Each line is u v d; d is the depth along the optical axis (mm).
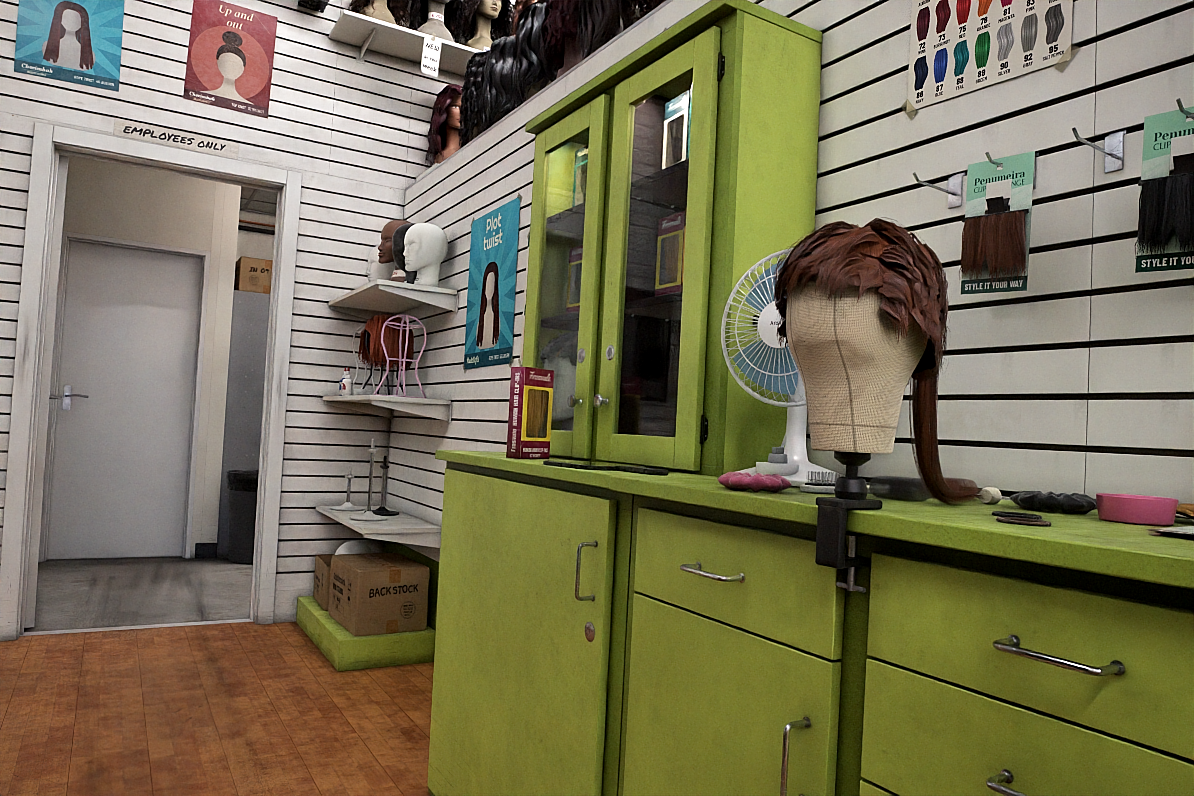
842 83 1604
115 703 2614
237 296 5465
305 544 3828
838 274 865
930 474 1042
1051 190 1224
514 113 2972
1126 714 682
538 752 1578
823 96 1646
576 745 1457
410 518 3555
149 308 5160
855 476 939
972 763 801
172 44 3527
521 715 1649
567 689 1497
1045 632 748
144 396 5147
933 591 853
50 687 2718
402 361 3538
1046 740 740
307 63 3828
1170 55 1088
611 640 1416
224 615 3834
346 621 3260
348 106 3930
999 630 787
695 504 1161
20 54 3233
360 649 3136
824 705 970
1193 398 1054
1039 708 747
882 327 873
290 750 2337
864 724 918
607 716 1412
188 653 3204
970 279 1249
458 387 3278
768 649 1058
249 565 5117
